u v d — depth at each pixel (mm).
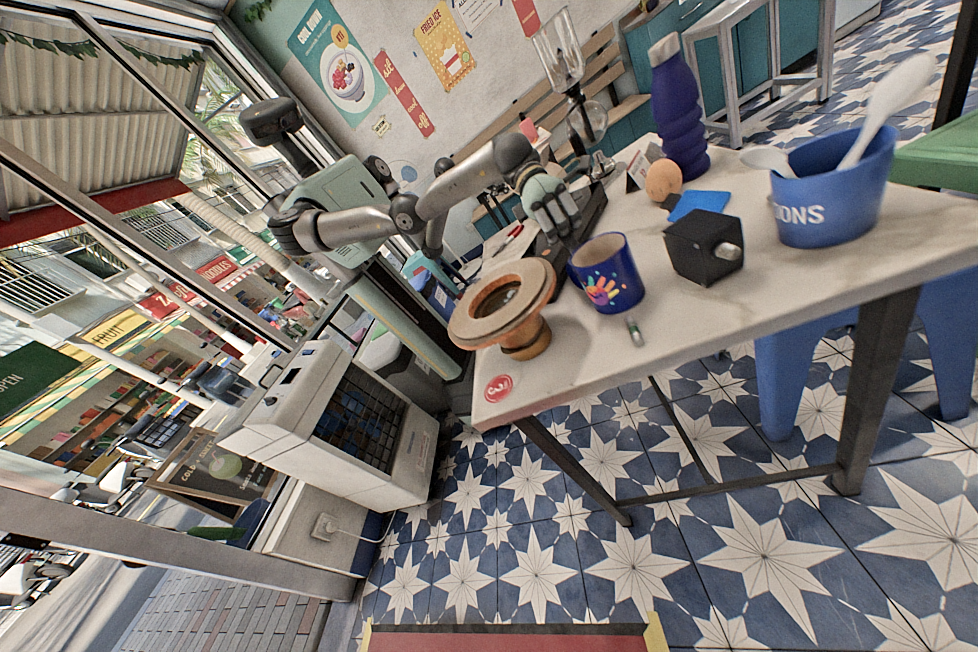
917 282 275
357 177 956
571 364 432
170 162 2862
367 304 1154
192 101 2581
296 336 2338
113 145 2277
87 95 1923
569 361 438
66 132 1974
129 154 2448
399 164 2738
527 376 470
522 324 383
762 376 700
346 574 1258
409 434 1360
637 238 541
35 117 1744
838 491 661
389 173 1107
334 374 1160
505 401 462
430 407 1728
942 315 509
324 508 1258
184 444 1969
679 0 1724
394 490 1200
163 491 1797
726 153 553
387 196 1058
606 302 434
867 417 466
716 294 367
